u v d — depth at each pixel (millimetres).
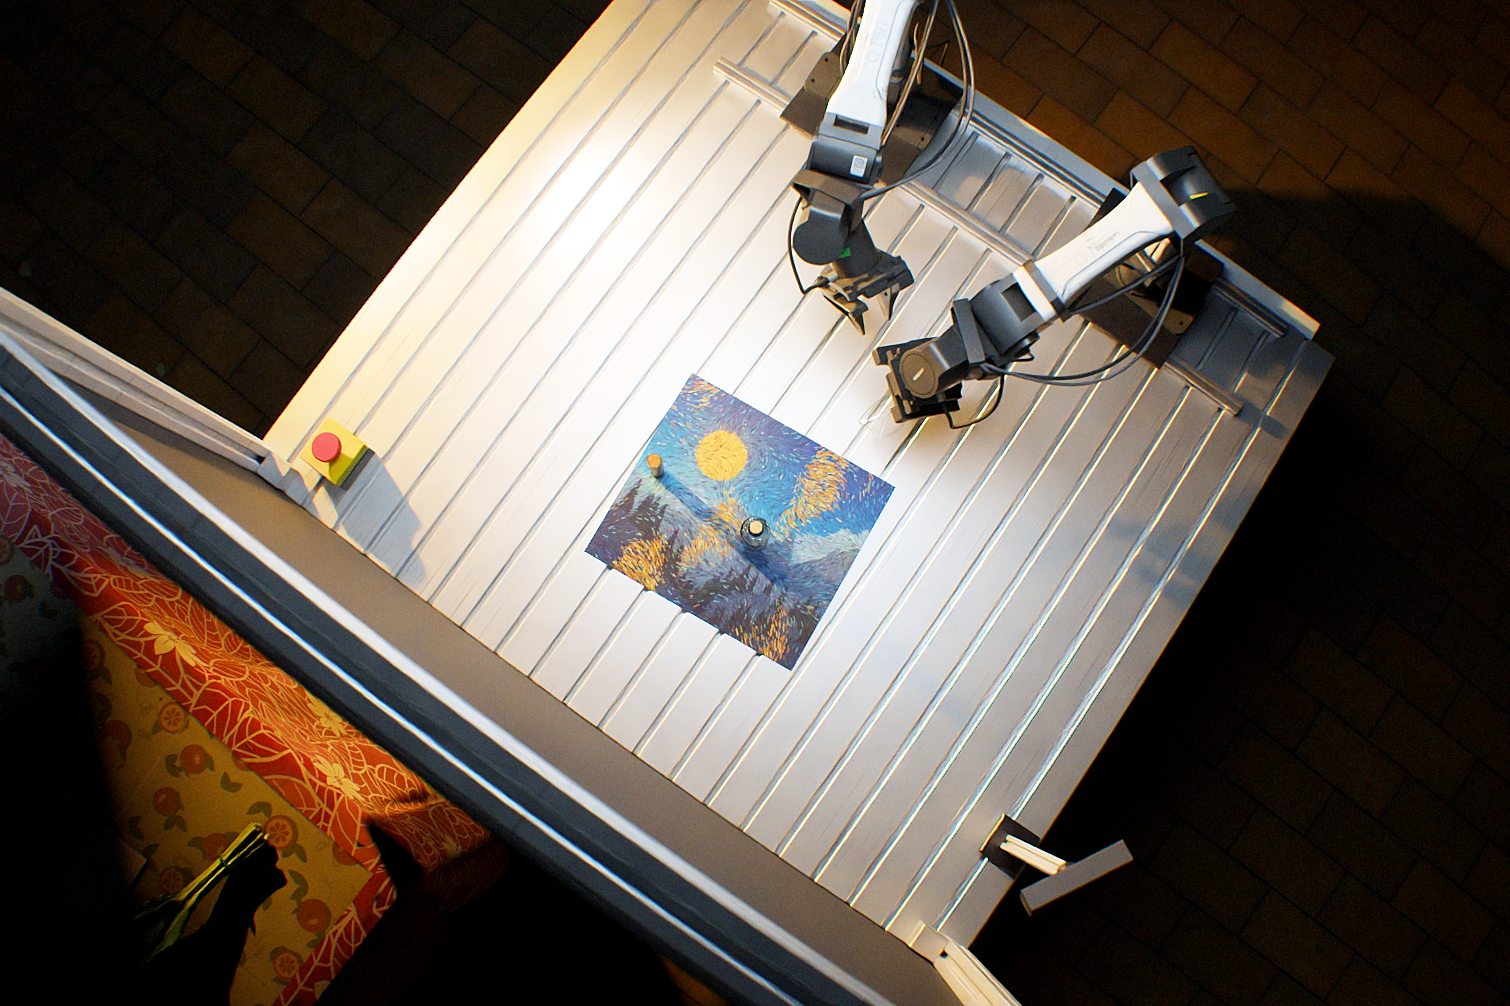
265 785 1492
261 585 691
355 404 1662
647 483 1644
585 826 670
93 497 699
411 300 1699
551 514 1638
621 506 1639
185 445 1326
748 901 1022
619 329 1680
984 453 1654
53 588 1531
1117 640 1613
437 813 1732
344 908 1467
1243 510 1642
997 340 1324
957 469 1650
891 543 1640
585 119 1733
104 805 1485
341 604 1052
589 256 1710
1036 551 1644
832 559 1629
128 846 1474
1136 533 1636
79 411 708
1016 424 1673
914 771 1584
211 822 1483
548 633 1612
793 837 1570
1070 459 1653
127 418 1173
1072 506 1642
